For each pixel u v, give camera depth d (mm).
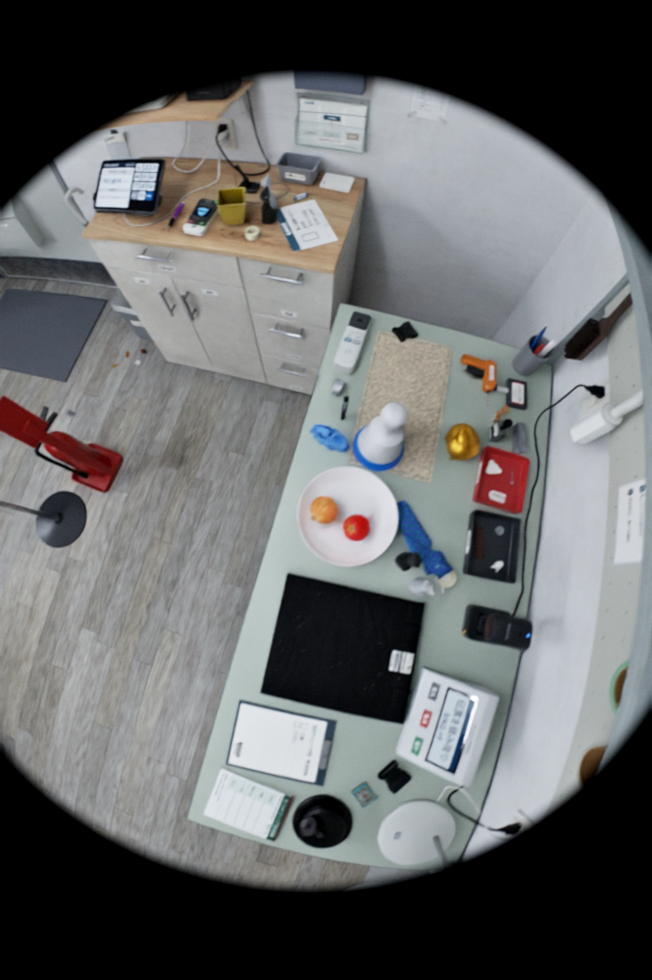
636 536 578
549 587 851
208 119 822
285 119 1027
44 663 1622
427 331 1114
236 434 1917
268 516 1802
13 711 1553
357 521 885
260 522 1795
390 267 1539
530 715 761
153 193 1032
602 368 832
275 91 928
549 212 1074
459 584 919
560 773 588
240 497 1829
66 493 1834
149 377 2013
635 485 610
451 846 744
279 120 1034
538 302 1295
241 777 797
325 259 1065
